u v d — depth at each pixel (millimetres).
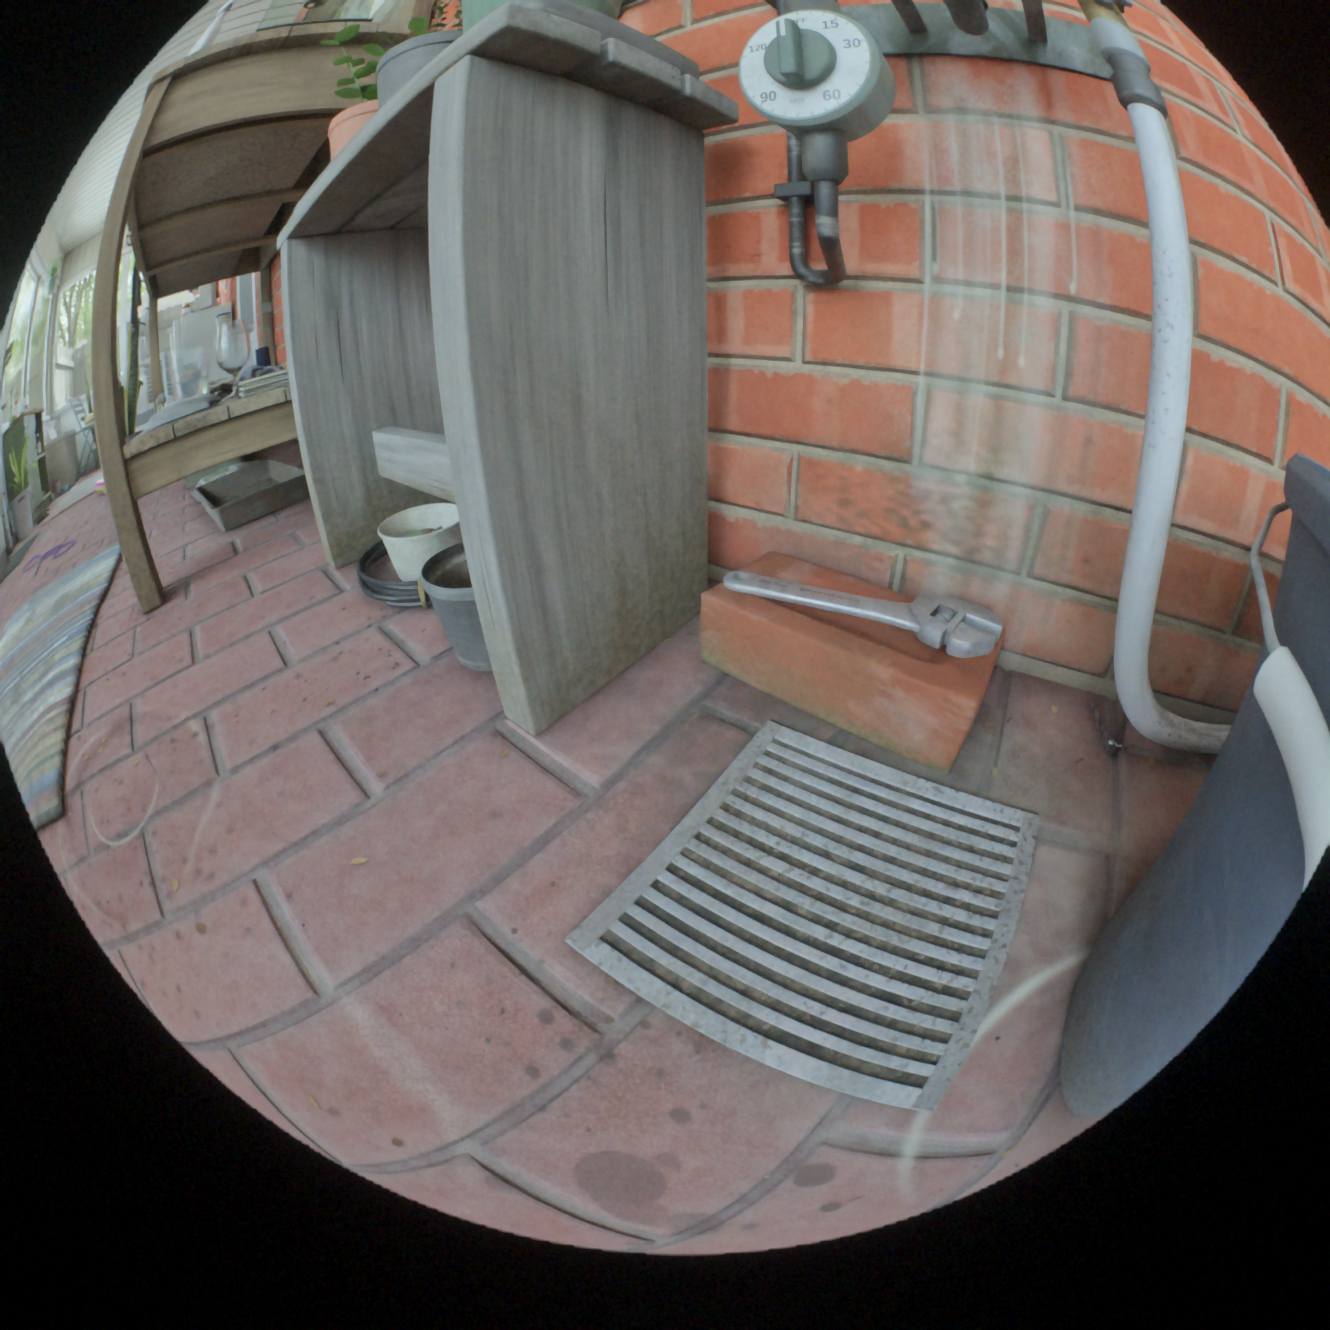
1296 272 92
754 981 172
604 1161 79
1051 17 140
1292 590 68
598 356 302
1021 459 319
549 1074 125
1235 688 227
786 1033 146
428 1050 122
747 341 421
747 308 409
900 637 338
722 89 336
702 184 336
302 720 320
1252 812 56
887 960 173
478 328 230
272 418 577
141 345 2174
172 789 212
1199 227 161
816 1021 150
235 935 135
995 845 222
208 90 234
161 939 88
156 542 665
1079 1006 101
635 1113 109
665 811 276
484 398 244
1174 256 127
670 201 315
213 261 957
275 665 377
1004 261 276
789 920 202
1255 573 87
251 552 616
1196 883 71
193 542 660
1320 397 116
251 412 546
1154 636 280
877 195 313
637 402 341
